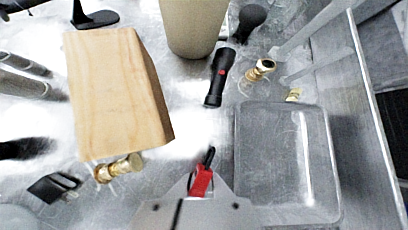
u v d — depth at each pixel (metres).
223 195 0.144
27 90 0.192
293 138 0.255
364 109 0.209
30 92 0.197
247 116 0.254
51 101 0.216
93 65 0.151
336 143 0.243
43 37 0.240
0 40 0.229
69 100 0.220
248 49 0.295
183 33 0.198
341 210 0.195
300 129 0.262
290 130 0.258
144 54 0.183
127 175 0.204
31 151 0.196
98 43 0.158
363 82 0.214
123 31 0.165
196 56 0.260
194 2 0.148
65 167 0.197
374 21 1.444
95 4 0.271
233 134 0.243
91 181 0.197
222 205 0.111
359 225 0.200
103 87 0.146
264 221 0.185
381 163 0.185
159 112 0.158
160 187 0.206
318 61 0.296
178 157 0.221
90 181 0.196
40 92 0.208
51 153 0.199
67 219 0.182
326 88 0.272
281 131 0.255
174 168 0.216
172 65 0.261
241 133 0.244
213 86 0.229
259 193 0.222
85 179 0.196
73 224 0.182
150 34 0.271
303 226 0.183
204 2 0.149
